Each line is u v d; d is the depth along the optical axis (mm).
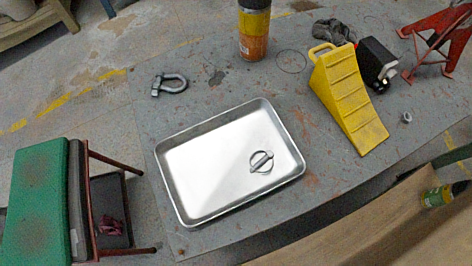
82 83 1190
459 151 555
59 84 1207
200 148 455
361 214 650
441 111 463
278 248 645
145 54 1230
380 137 439
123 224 773
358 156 436
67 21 1254
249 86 506
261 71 519
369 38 453
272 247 848
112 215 786
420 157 937
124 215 756
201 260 841
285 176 426
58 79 1223
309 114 475
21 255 417
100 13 1430
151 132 477
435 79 499
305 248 627
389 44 544
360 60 483
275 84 505
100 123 1084
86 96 1153
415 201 646
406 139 443
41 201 467
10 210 459
